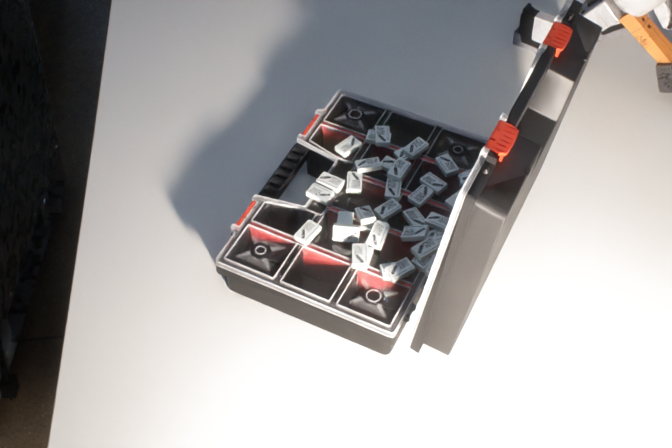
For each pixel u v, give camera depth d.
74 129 2.824
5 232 2.218
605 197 1.442
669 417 1.207
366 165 1.388
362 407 1.214
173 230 1.402
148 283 1.340
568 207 1.429
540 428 1.196
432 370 1.249
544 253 1.373
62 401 1.222
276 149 1.509
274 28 1.701
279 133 1.532
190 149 1.509
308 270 1.340
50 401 2.245
